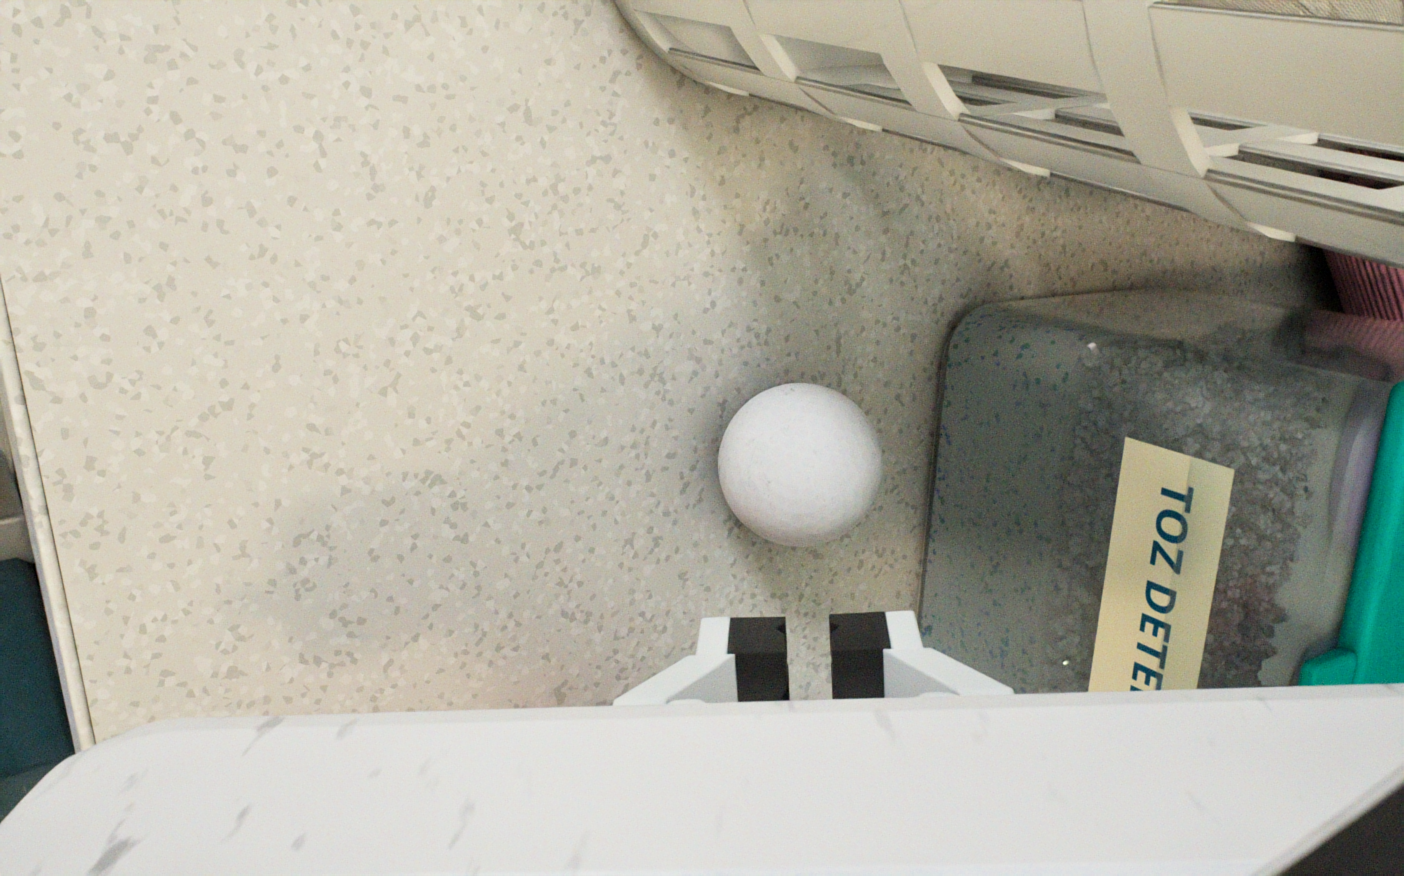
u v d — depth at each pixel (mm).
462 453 285
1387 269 417
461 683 302
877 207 336
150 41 227
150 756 157
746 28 227
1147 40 142
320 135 249
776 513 300
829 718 154
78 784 151
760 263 319
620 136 287
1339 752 139
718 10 232
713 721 156
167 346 243
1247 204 154
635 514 318
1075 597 334
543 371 292
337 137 251
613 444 308
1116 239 396
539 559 305
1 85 216
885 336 350
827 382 343
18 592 579
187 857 135
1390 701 149
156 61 229
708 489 329
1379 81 119
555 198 282
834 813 135
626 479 313
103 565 247
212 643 264
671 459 319
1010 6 160
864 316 344
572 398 298
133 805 146
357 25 247
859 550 367
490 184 272
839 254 333
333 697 283
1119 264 400
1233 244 432
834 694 201
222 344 249
